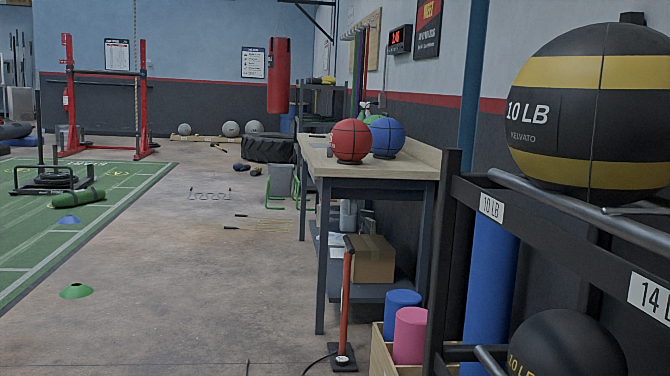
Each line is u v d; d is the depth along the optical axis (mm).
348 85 6057
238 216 5081
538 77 937
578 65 885
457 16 2519
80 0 10621
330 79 6179
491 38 2118
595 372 992
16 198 5298
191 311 2959
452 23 2587
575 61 892
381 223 4067
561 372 1003
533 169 981
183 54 11046
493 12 2106
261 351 2560
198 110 11299
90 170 6240
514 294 1855
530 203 1761
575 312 1093
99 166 7384
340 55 6859
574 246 743
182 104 11237
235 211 5284
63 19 10652
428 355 1337
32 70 13808
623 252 1294
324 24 9170
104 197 5544
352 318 2980
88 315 2842
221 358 2476
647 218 1215
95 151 8850
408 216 3290
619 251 1309
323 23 9362
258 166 7476
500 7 2042
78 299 3036
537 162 957
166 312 2929
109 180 6446
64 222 4501
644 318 1215
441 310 1315
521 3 1869
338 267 3248
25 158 7720
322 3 7526
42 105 10919
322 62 9328
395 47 3554
